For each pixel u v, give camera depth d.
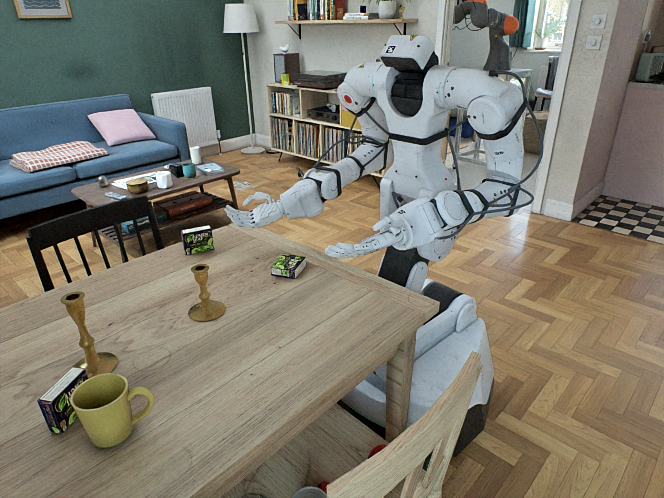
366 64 1.321
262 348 0.996
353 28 4.167
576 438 1.679
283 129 4.724
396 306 1.131
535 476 1.545
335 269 1.301
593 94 3.053
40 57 3.823
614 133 3.675
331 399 1.000
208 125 5.041
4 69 3.672
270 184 4.304
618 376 1.961
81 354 0.989
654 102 3.442
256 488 1.023
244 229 1.559
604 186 3.865
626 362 2.038
